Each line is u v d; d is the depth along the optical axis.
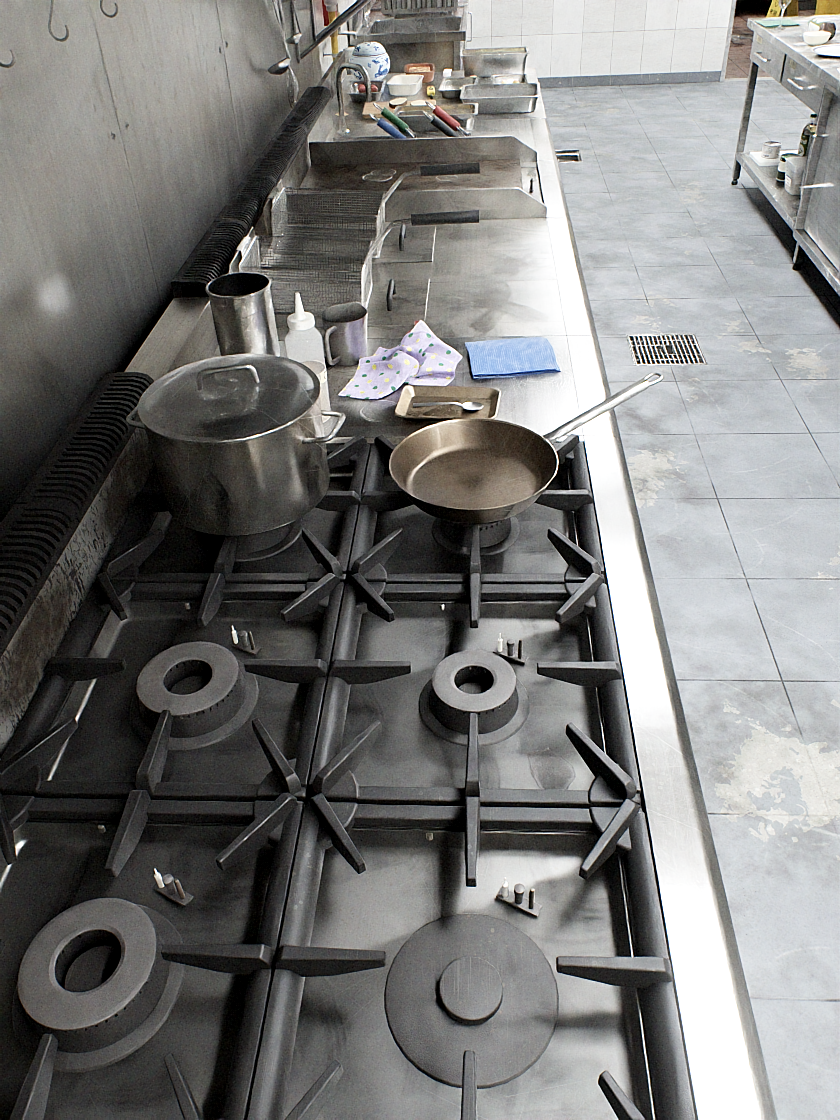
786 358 3.682
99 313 1.849
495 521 1.474
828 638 2.413
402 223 2.052
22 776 1.098
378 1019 0.904
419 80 3.976
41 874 1.050
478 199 2.599
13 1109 0.783
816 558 2.677
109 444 1.463
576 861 1.033
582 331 2.014
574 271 2.293
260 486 1.368
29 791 1.083
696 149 6.123
